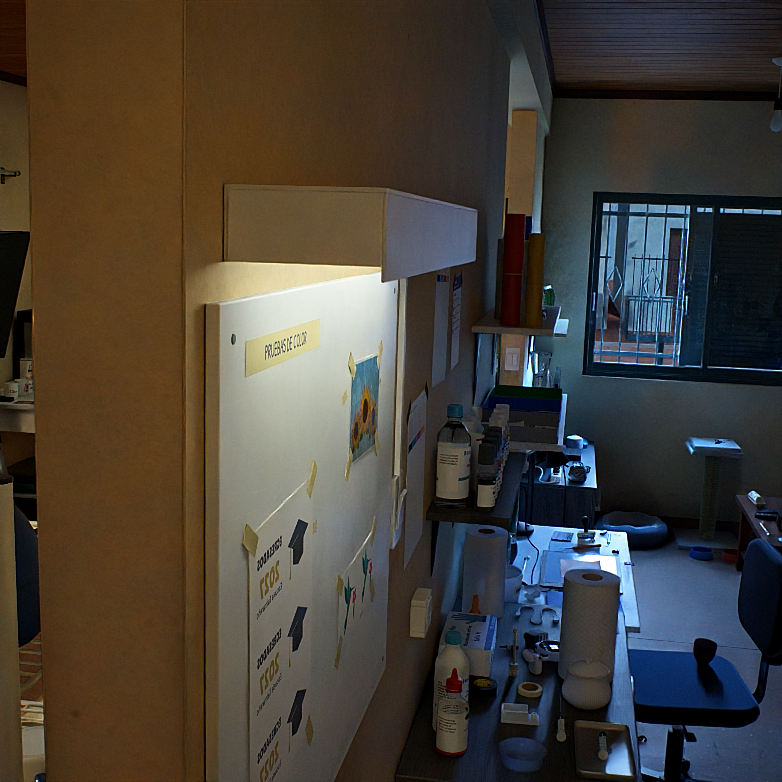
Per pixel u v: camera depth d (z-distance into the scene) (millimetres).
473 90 2433
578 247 6213
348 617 1281
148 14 692
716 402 6203
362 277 1248
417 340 1797
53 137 718
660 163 6050
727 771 3481
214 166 762
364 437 1313
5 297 5199
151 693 772
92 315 733
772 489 6220
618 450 6359
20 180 6311
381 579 1509
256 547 877
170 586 755
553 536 3518
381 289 1373
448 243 1127
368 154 1299
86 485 755
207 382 766
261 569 896
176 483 742
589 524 5197
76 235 726
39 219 730
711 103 5945
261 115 864
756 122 5915
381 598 1518
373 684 1495
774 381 6162
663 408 6268
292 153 963
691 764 3523
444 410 2242
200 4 715
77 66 707
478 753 1906
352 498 1268
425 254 965
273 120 898
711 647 3186
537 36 4010
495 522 1999
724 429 6219
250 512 860
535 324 2678
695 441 6039
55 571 771
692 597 5177
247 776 895
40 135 720
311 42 1005
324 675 1173
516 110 4893
